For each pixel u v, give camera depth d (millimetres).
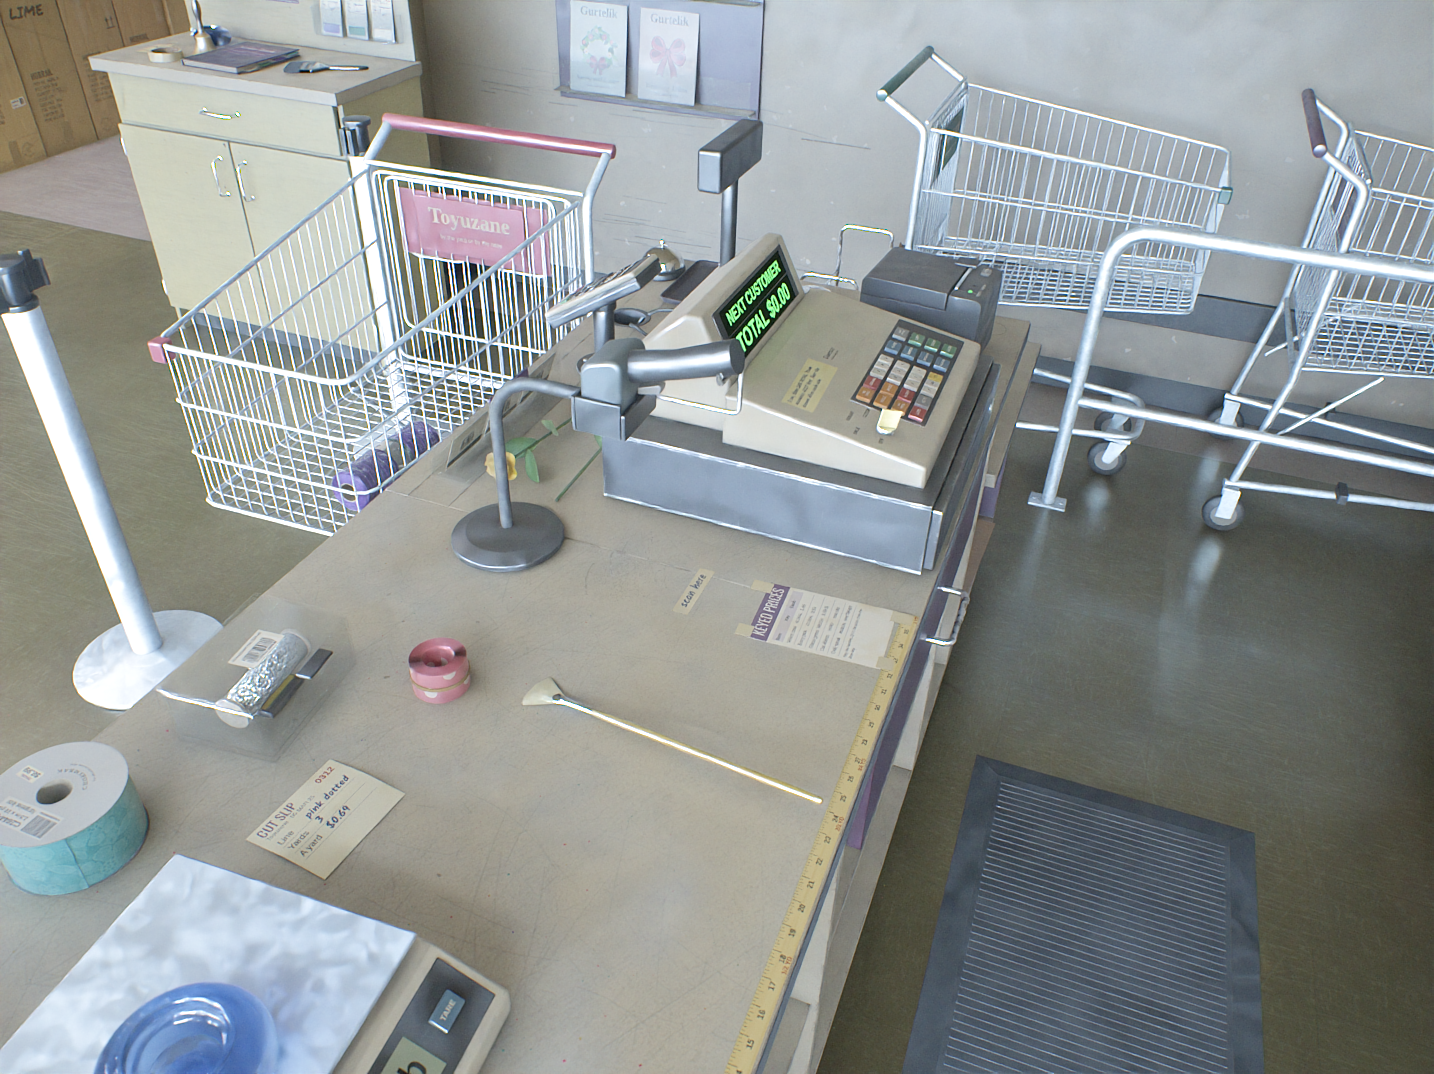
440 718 1072
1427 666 2548
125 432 3222
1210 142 3062
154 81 3219
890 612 1223
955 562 1559
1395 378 3223
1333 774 2266
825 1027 1662
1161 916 1962
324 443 3204
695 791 1007
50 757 932
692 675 1132
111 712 2308
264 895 819
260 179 3274
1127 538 2931
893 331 1466
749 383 1298
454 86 3841
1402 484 3193
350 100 3052
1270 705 2427
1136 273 3332
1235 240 2502
